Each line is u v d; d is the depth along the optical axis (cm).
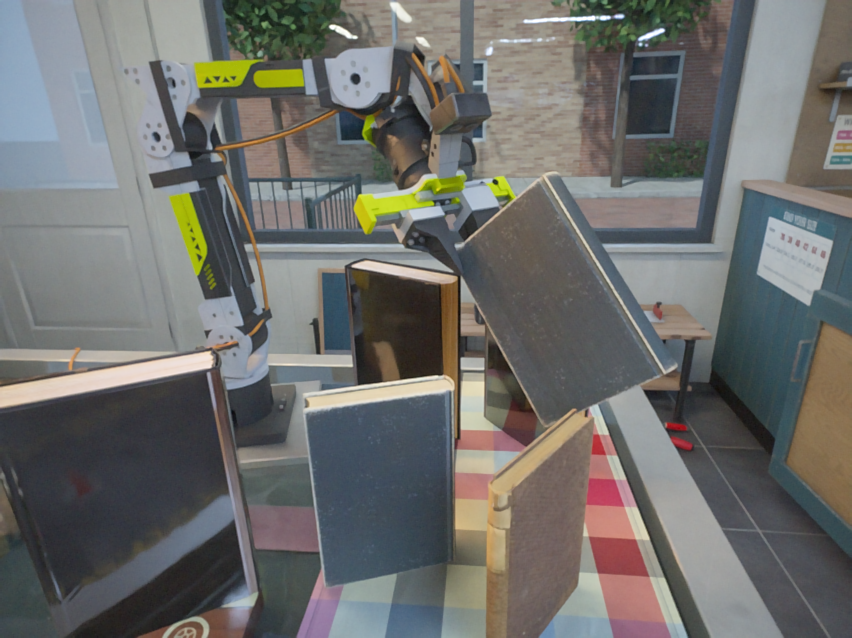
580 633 46.8
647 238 265.5
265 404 75.6
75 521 42.1
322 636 47.0
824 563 173.2
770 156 243.4
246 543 49.3
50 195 282.4
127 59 253.9
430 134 57.4
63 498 41.1
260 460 69.2
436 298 62.7
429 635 46.8
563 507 43.8
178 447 43.5
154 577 46.3
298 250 275.2
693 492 63.5
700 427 246.3
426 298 63.7
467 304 275.6
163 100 59.5
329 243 279.5
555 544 44.3
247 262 72.0
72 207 283.7
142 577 45.9
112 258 292.6
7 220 289.8
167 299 296.5
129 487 42.9
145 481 43.3
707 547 55.7
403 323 67.2
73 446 40.2
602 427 76.5
